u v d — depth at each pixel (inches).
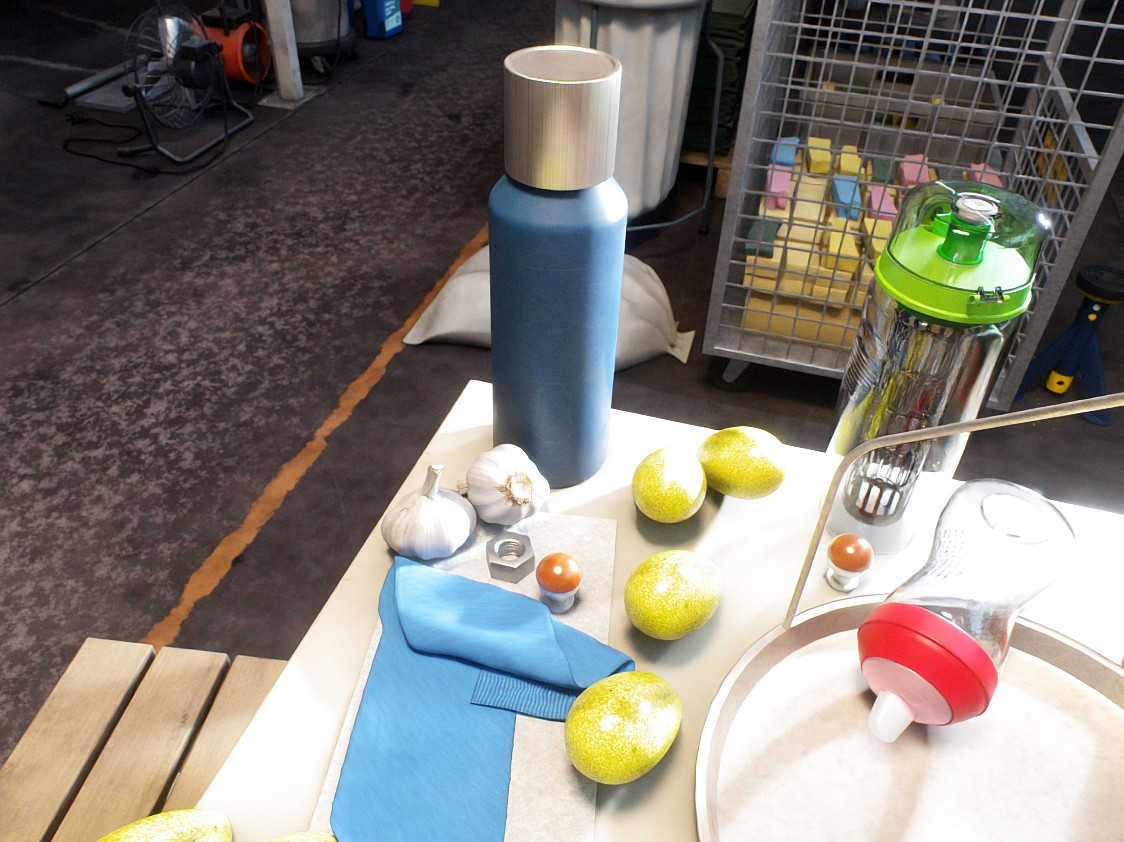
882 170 83.27
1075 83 151.04
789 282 71.00
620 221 21.93
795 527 25.55
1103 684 21.29
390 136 122.00
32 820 29.20
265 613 58.39
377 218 102.83
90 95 128.48
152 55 112.82
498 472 23.76
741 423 75.76
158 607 58.45
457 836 18.07
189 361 79.79
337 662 21.44
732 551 24.73
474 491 23.97
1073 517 26.30
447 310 81.46
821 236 74.38
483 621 21.59
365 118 126.82
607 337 23.88
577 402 24.52
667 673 21.54
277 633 57.19
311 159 115.07
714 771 19.18
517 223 21.32
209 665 34.06
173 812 16.84
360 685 20.85
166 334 82.96
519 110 20.09
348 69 142.98
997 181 80.15
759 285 72.01
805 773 19.51
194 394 76.11
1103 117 138.40
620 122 87.09
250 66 131.72
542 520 25.26
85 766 30.89
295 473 68.91
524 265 21.88
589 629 22.35
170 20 111.81
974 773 19.66
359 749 19.49
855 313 71.78
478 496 23.93
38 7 163.48
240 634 57.02
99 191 105.63
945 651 18.71
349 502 66.66
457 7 173.84
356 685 20.84
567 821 18.50
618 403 77.30
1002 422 14.65
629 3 78.86
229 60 124.38
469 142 121.38
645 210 93.84
